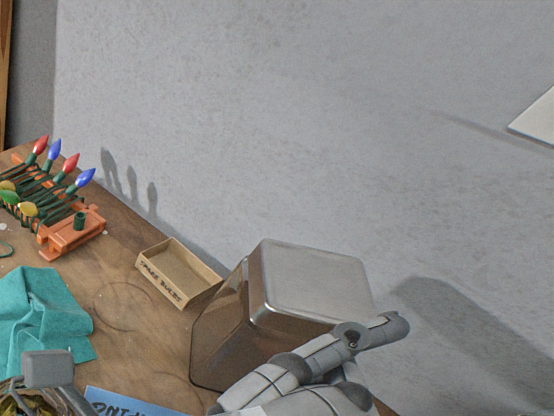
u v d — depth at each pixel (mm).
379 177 351
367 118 337
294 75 366
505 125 276
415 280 368
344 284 330
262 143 421
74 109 642
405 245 360
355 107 340
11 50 702
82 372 463
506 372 346
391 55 306
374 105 329
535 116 261
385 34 303
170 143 519
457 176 309
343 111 349
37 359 170
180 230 583
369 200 366
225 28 394
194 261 549
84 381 456
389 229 365
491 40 263
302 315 306
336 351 183
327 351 183
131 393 449
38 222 561
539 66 252
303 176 403
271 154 419
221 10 389
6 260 566
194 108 466
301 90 367
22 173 652
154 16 450
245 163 448
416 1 281
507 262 310
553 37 243
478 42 268
